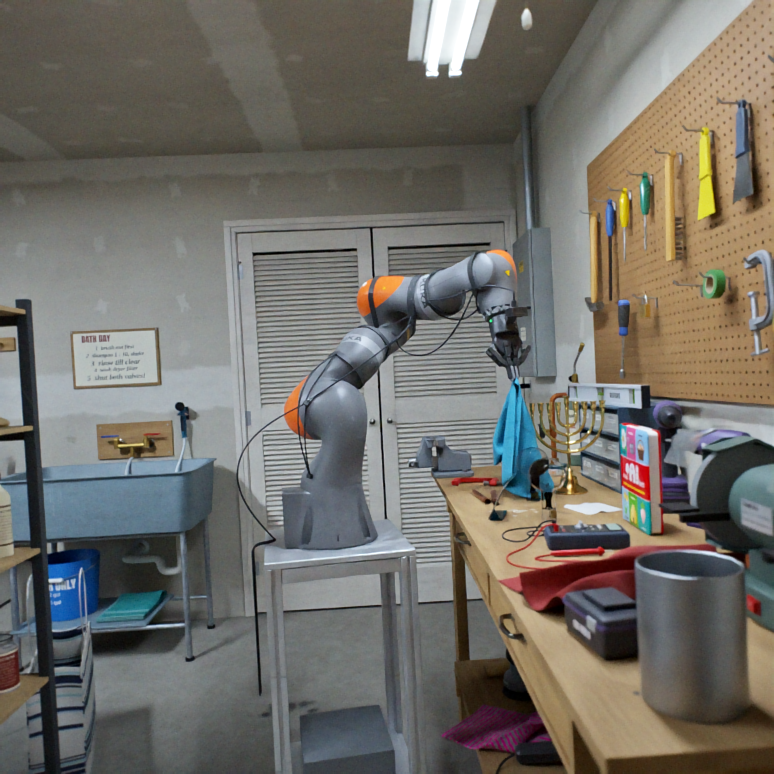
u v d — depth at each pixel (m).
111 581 3.611
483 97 3.016
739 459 0.988
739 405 1.509
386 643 2.087
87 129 3.157
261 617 3.606
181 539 3.066
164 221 3.581
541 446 3.361
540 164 3.108
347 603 3.663
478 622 3.379
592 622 0.790
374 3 2.213
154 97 2.846
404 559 1.739
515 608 0.963
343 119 3.191
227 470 3.622
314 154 3.603
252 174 3.593
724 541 0.989
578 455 2.302
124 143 3.361
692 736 0.611
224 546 3.630
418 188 3.628
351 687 2.738
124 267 3.578
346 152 3.609
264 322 3.633
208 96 2.863
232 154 3.587
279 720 1.692
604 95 2.247
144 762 2.264
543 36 2.489
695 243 1.623
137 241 3.577
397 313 2.086
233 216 3.594
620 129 2.123
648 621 0.661
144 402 3.597
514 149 3.628
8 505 1.762
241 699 2.681
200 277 3.594
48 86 2.695
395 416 3.650
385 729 1.909
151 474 2.994
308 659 3.033
